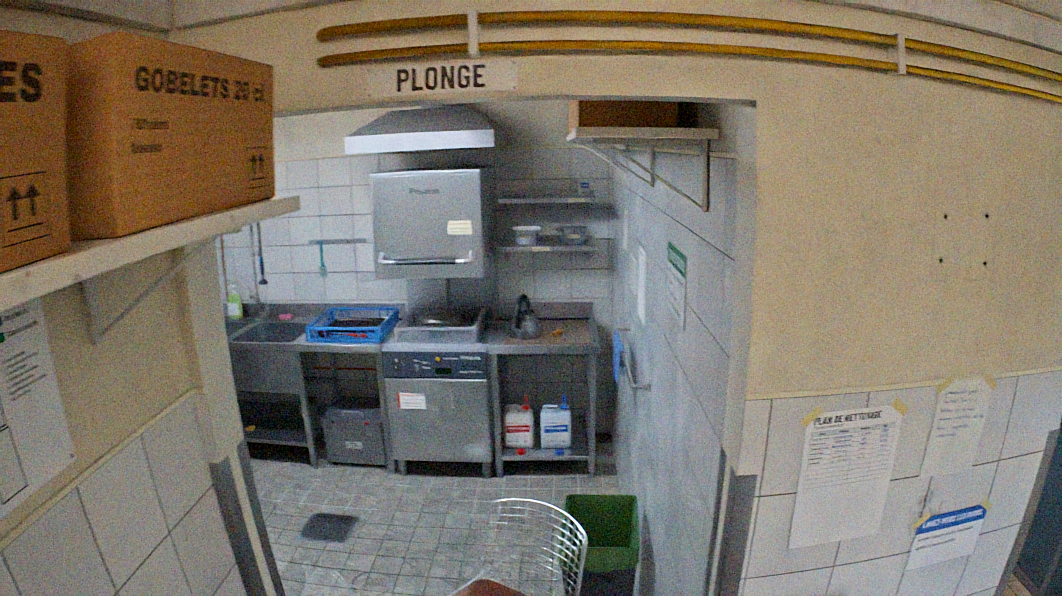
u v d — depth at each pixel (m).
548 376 4.487
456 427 3.805
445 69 0.948
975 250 1.004
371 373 4.497
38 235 0.342
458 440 3.824
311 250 4.309
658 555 2.154
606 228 4.265
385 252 3.582
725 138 1.282
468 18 0.892
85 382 0.743
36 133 0.330
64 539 0.630
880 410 1.062
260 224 4.270
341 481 3.819
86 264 0.389
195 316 1.054
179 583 0.918
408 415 3.793
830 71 0.944
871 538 1.130
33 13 0.562
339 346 3.725
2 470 0.526
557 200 3.922
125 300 0.864
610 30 0.938
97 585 0.681
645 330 2.630
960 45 0.923
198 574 0.992
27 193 0.326
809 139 0.969
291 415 4.318
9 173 0.303
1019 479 1.110
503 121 4.122
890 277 1.017
